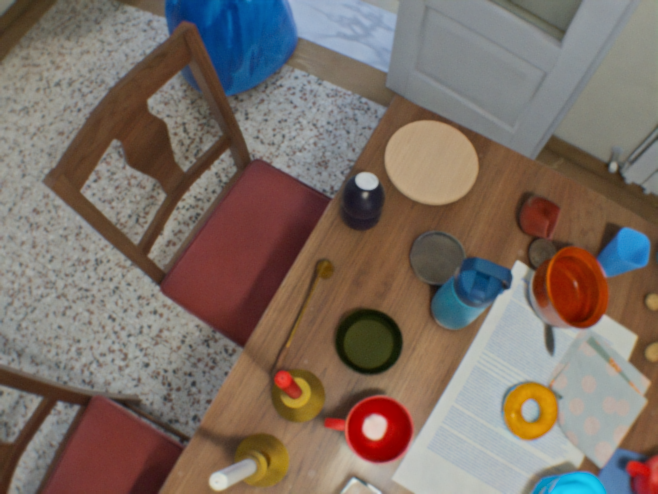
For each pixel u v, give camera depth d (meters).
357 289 0.873
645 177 1.550
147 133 0.967
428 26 1.538
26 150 1.853
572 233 0.910
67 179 0.798
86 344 1.586
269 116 1.892
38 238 1.719
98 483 1.020
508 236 0.907
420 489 0.755
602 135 1.638
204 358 1.576
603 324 0.847
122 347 1.585
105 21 2.093
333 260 0.891
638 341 0.835
